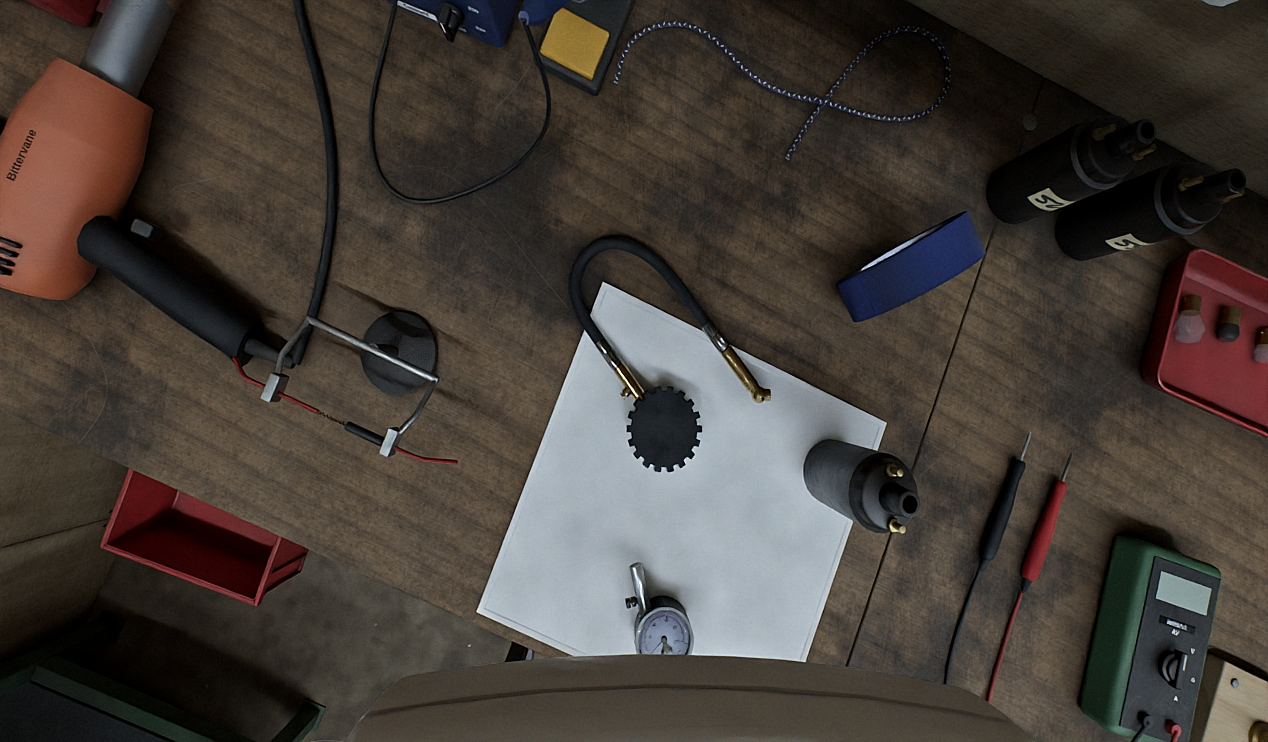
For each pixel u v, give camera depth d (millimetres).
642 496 517
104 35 441
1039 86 569
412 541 501
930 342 548
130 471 1167
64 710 1112
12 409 478
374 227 508
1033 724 542
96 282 487
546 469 510
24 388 479
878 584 535
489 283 515
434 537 502
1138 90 543
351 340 445
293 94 507
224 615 1320
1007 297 557
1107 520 556
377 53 515
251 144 502
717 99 540
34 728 1107
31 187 416
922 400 545
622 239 515
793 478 529
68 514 1140
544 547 508
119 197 462
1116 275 568
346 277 505
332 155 501
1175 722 511
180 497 1317
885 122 553
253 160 502
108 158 443
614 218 527
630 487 516
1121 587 531
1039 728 542
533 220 521
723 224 536
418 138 515
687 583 517
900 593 536
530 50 527
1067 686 546
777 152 543
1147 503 561
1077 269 564
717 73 541
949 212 555
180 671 1307
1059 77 569
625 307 522
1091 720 547
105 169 443
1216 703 539
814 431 533
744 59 544
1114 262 568
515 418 512
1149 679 510
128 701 1128
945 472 544
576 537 510
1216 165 582
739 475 525
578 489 512
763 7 547
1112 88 554
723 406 526
